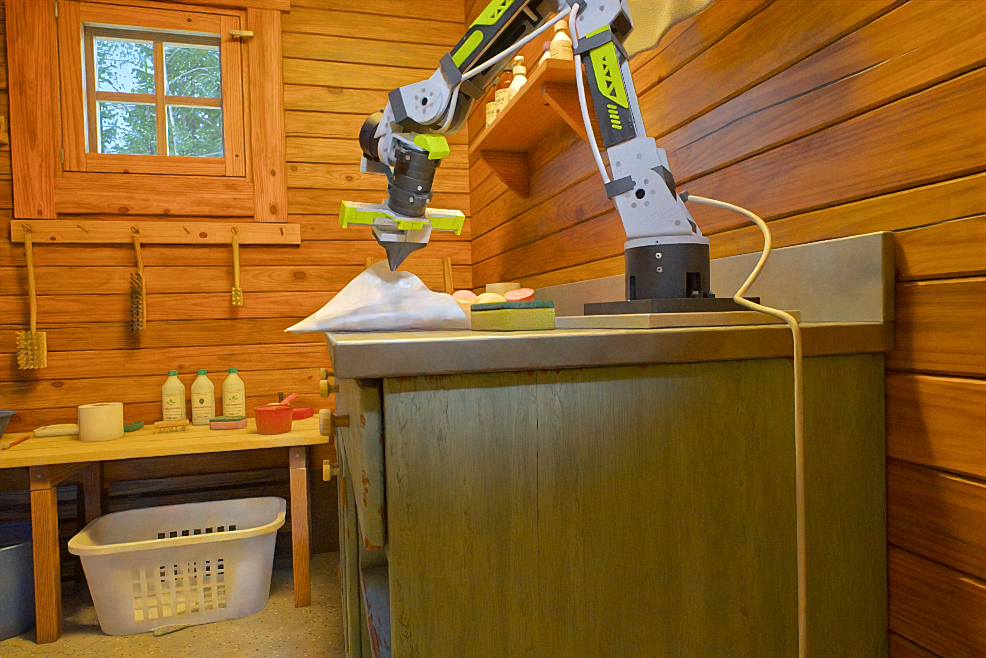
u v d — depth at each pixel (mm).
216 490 2172
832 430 628
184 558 1705
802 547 557
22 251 2004
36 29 1989
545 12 801
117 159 2072
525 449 542
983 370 554
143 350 2101
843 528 634
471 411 528
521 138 1579
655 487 576
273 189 2186
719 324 623
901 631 642
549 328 690
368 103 2286
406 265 2313
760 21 814
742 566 602
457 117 850
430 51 2343
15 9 1973
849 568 637
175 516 1987
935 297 595
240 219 2176
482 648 534
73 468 1823
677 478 582
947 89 577
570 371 552
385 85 2301
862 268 651
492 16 773
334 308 956
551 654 551
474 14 2230
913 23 608
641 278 687
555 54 1249
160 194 2094
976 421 562
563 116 1231
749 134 842
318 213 2245
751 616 606
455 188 2377
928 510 609
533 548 545
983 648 562
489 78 842
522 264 1798
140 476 2105
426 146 833
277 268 2211
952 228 577
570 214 1445
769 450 609
